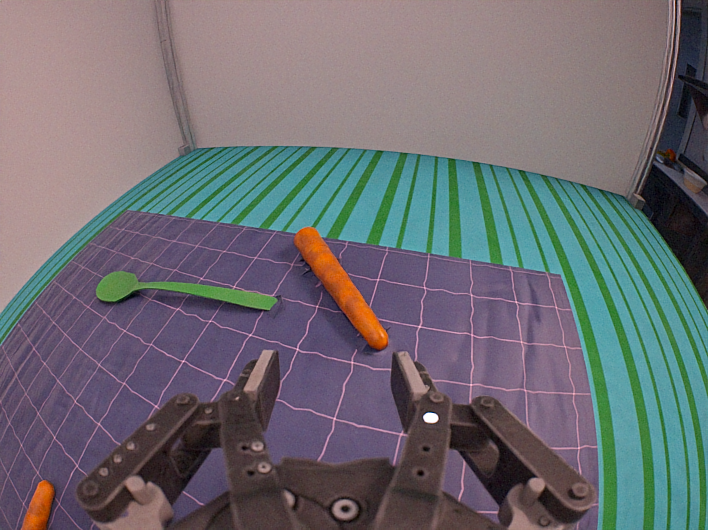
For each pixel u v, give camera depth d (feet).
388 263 1.165
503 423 0.251
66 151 1.303
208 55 1.910
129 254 1.282
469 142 1.911
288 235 1.336
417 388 0.336
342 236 1.319
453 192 1.618
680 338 0.695
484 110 1.724
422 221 1.392
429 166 1.910
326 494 0.179
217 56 1.906
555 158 1.748
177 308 1.003
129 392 0.714
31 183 1.075
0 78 0.567
